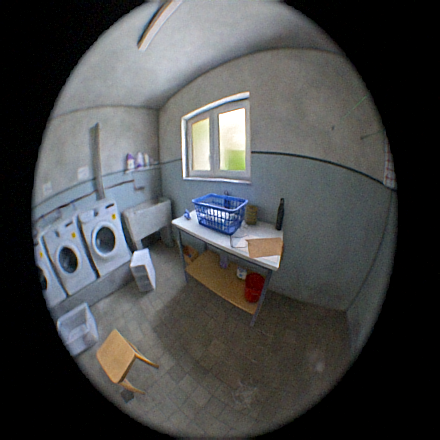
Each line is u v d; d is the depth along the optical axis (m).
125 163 1.630
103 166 1.269
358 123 0.287
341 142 0.498
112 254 1.149
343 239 0.652
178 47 0.595
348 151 0.467
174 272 1.740
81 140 0.779
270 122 0.901
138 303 1.144
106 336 0.577
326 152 0.637
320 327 0.659
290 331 0.801
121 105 1.211
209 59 0.843
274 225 1.139
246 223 1.209
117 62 0.413
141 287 1.371
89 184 1.092
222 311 1.188
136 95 1.170
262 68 0.717
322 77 0.378
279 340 0.761
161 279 1.584
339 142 0.514
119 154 1.486
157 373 0.504
